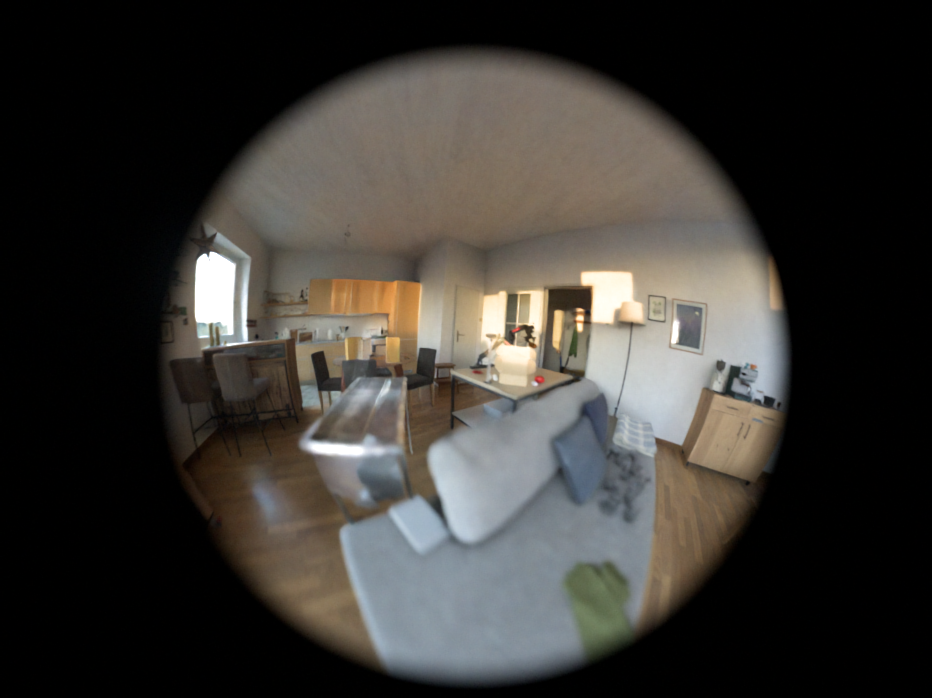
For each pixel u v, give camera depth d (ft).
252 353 3.416
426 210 6.762
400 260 13.262
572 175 3.464
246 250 3.388
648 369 5.417
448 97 1.275
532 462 2.146
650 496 1.691
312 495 2.515
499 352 5.086
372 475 2.016
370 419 3.293
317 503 2.382
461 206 6.539
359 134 1.818
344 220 6.151
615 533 1.325
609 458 3.012
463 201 6.127
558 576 0.992
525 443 2.214
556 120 1.609
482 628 0.535
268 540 0.998
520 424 2.494
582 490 2.080
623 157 1.909
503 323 11.021
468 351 12.861
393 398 4.661
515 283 10.588
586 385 4.694
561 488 2.438
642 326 5.099
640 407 5.726
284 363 4.464
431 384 8.480
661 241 3.847
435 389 11.374
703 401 3.135
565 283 8.081
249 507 1.260
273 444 3.388
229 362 1.972
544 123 1.794
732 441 1.741
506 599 0.821
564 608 0.618
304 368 8.642
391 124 1.808
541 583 0.951
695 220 2.272
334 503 2.594
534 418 2.677
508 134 2.383
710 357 3.091
